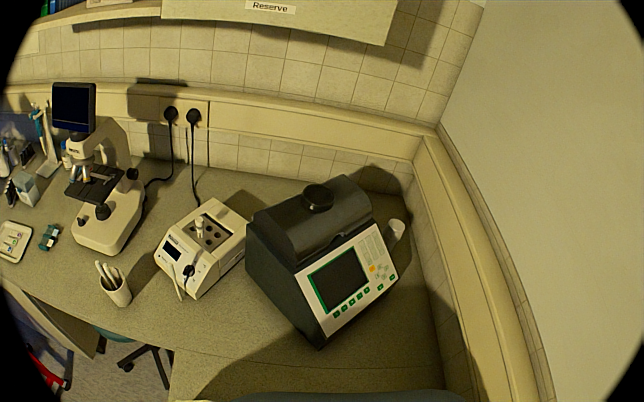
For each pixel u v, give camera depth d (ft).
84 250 2.055
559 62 1.379
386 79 2.697
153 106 2.542
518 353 1.295
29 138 2.702
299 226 1.898
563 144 1.381
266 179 3.324
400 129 2.845
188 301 2.089
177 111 2.587
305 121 2.765
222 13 1.280
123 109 2.517
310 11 1.312
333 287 2.024
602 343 0.847
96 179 2.009
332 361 2.021
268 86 2.706
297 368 1.924
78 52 2.155
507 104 1.934
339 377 1.932
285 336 2.096
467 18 2.267
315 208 2.011
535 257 1.505
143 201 2.500
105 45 2.191
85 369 3.169
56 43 1.996
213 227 2.310
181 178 3.028
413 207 3.312
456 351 2.005
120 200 2.384
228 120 2.715
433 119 2.975
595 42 1.049
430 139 2.830
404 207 3.497
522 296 1.511
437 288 2.520
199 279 2.050
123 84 2.456
